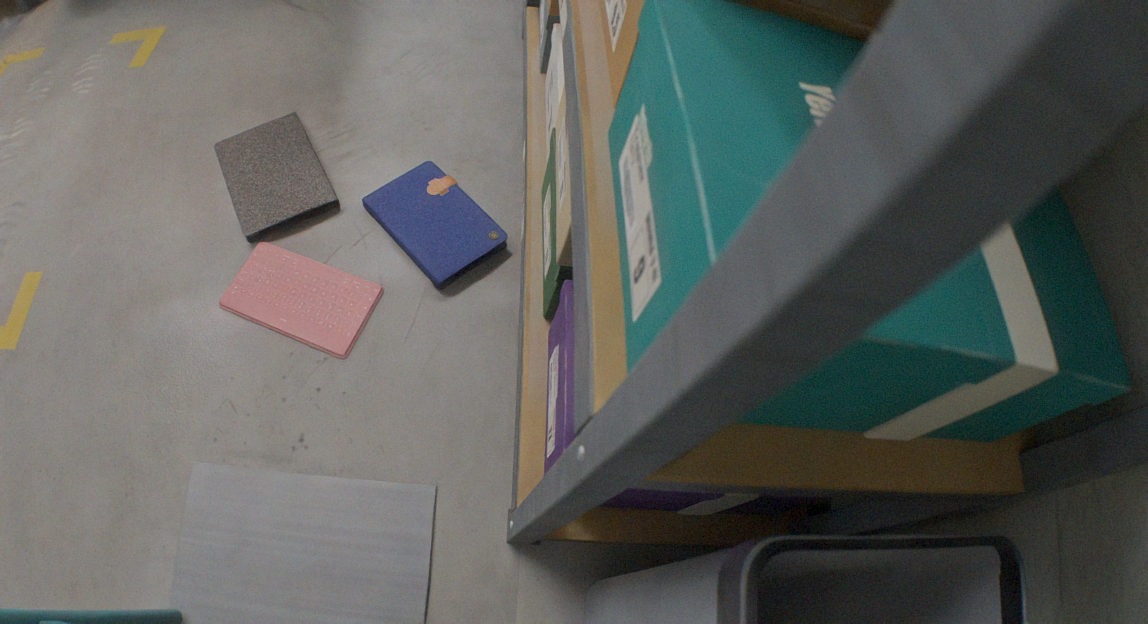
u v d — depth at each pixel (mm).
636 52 317
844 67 260
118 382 800
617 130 368
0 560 701
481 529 739
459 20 1094
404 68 1032
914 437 312
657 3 268
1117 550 241
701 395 183
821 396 270
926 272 100
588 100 412
